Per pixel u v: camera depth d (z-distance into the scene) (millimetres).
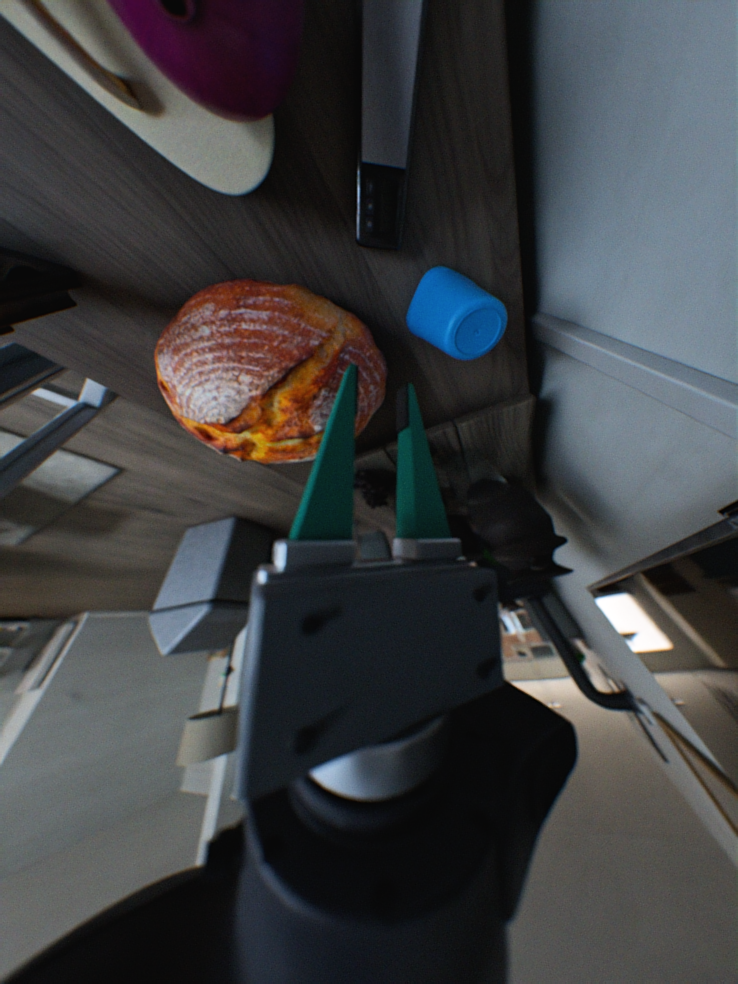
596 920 1203
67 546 1549
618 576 343
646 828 1633
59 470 969
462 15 129
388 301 236
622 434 275
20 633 2998
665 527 295
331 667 70
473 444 386
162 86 121
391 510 556
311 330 200
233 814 1846
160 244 185
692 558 182
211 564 1286
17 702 2757
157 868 1915
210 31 88
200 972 72
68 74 119
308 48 131
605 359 217
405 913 54
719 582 170
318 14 124
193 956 74
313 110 146
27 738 2418
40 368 325
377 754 71
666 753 1388
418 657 84
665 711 834
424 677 83
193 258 193
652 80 119
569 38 137
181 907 84
